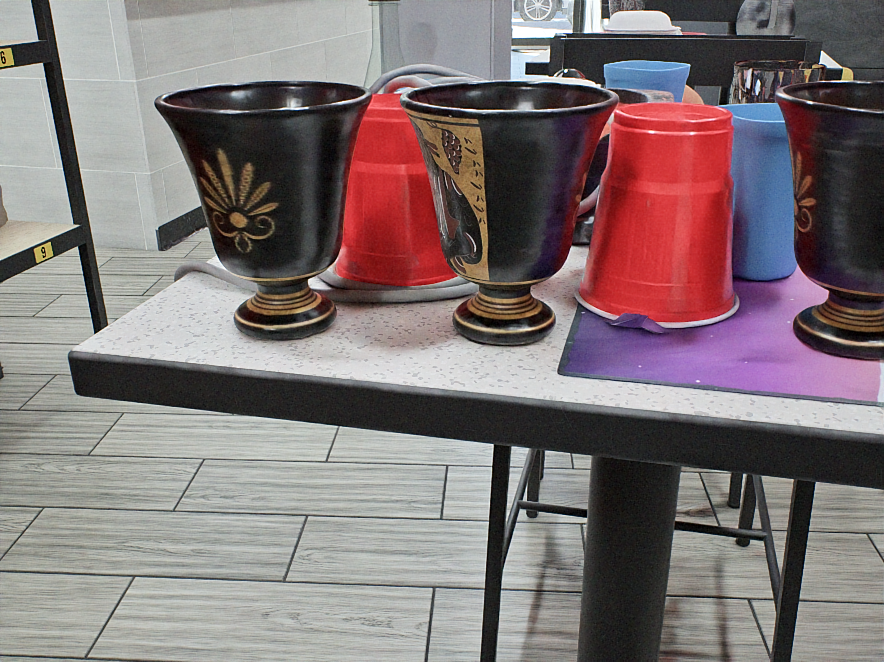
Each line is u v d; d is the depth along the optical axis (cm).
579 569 142.2
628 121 44.5
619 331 45.6
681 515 155.8
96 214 304.2
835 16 287.1
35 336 234.1
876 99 43.9
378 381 40.9
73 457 176.2
